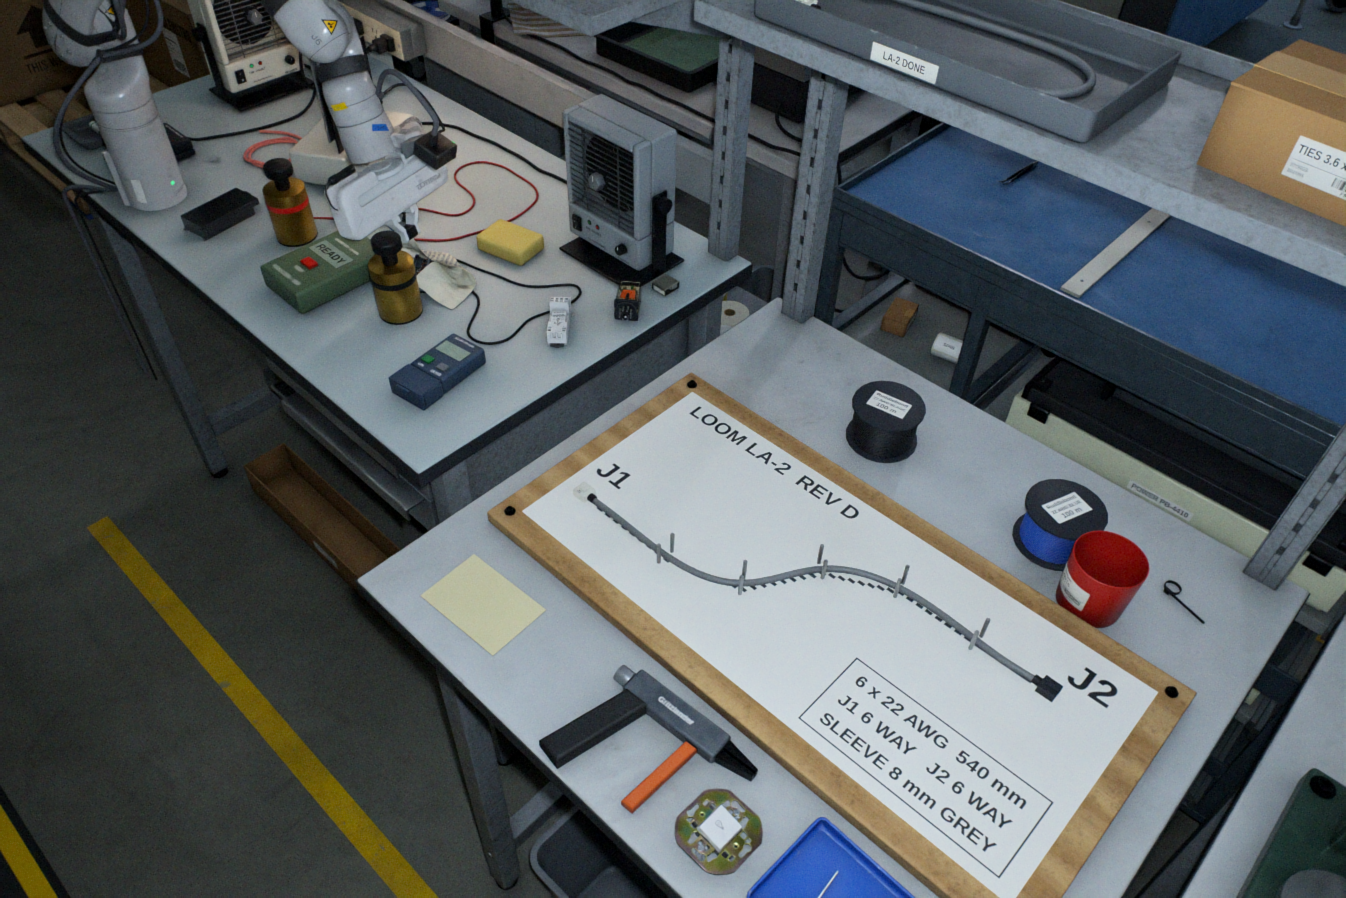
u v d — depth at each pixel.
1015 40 0.956
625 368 1.622
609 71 2.050
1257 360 1.347
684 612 1.100
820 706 1.023
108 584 2.230
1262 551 1.148
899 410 1.275
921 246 1.543
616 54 2.074
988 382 1.734
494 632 1.097
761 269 2.696
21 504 2.387
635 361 1.633
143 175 1.615
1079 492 1.183
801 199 1.363
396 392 1.354
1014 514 1.237
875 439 1.276
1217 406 1.339
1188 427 1.498
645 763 0.994
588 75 2.081
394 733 1.994
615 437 1.288
